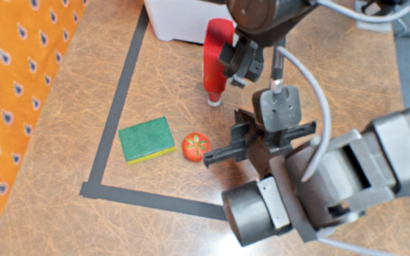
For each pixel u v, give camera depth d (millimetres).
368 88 608
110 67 626
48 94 600
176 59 634
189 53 641
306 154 223
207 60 399
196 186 526
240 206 267
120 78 615
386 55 643
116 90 603
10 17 460
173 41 653
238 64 329
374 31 671
